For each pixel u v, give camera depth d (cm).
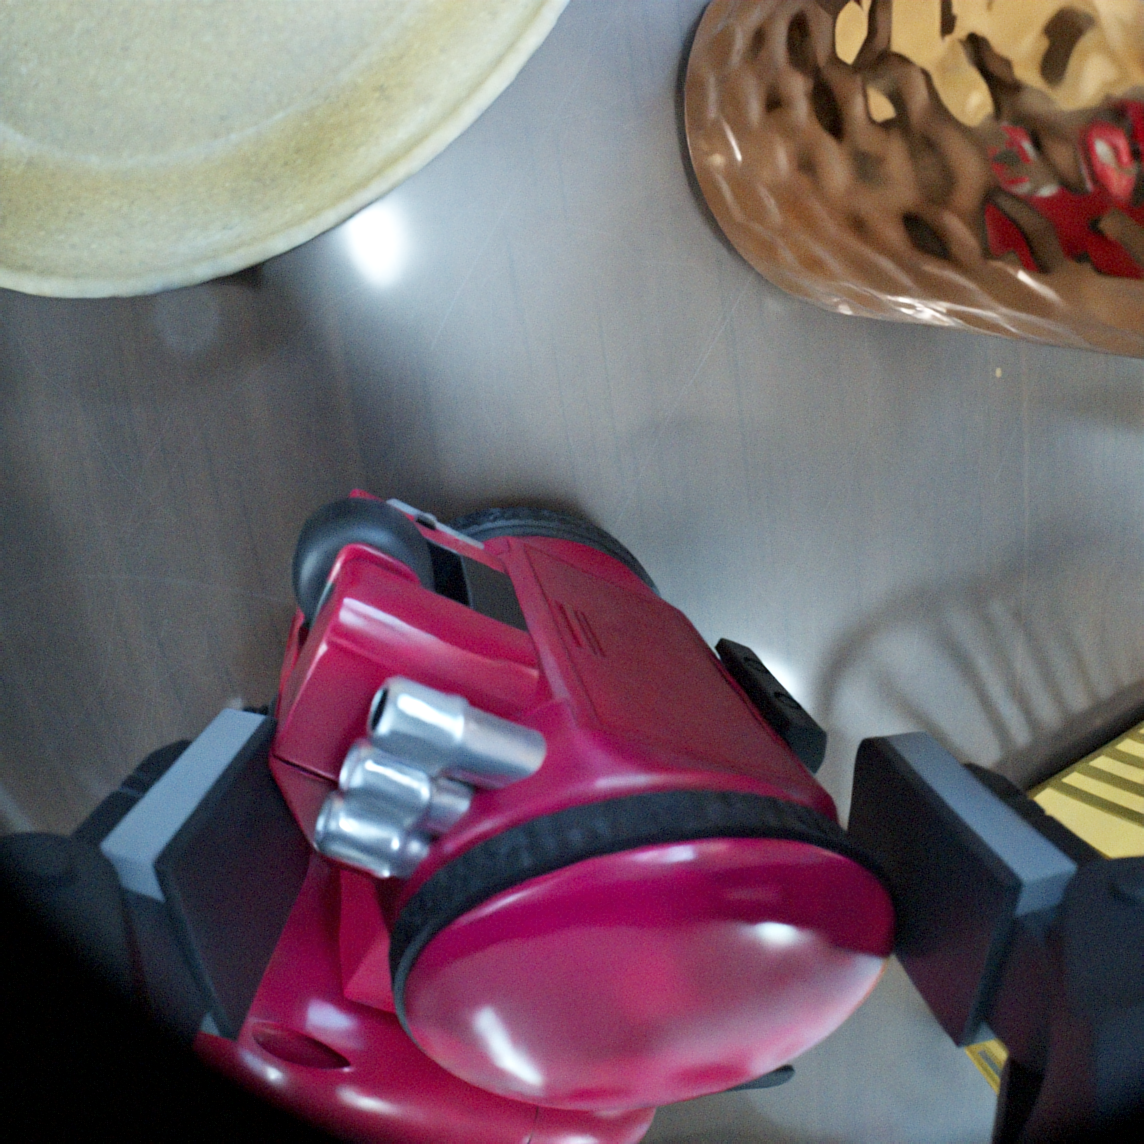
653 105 14.6
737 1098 16.4
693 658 10.5
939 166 9.0
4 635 9.8
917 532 17.3
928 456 17.3
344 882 7.8
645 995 5.1
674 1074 5.3
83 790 10.2
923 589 17.4
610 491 14.5
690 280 15.0
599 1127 6.2
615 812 5.9
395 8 12.4
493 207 13.6
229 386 11.9
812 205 11.8
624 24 14.4
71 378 10.7
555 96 13.9
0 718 9.6
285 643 12.2
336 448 12.6
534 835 5.7
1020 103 7.5
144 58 10.8
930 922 6.1
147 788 5.6
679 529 15.1
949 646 17.8
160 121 10.9
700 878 5.5
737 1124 16.5
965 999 5.1
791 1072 7.1
